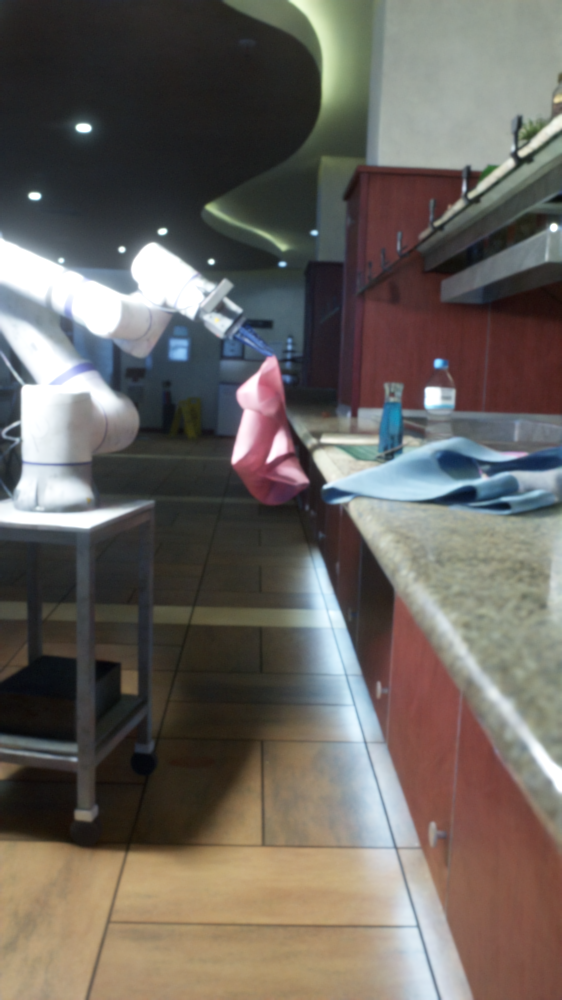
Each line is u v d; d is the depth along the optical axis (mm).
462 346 3676
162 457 11125
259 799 2304
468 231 2844
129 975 1606
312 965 1654
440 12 3548
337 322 7070
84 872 1935
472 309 3656
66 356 2260
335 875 1961
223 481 8925
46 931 1724
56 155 6562
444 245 3214
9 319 2264
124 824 2150
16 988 1558
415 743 1861
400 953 1697
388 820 2220
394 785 2409
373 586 2582
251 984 1595
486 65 3583
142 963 1641
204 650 3521
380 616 2424
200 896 1863
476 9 3550
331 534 4024
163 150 6322
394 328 3657
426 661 1773
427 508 1192
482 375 3695
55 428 2055
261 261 12541
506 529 1046
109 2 3748
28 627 2413
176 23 3963
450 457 1480
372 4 4171
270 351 2140
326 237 7252
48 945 1681
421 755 1792
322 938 1736
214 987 1583
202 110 5307
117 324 2019
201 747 2611
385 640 2321
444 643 635
